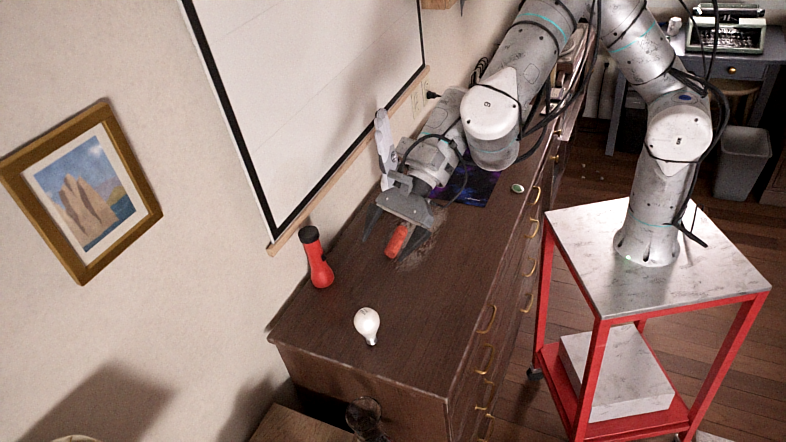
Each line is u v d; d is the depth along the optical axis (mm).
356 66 1425
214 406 1158
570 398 1699
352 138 1479
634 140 2986
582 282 1255
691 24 2568
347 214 1569
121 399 918
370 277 1358
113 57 786
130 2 795
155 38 847
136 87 831
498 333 1631
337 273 1385
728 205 2614
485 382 1558
